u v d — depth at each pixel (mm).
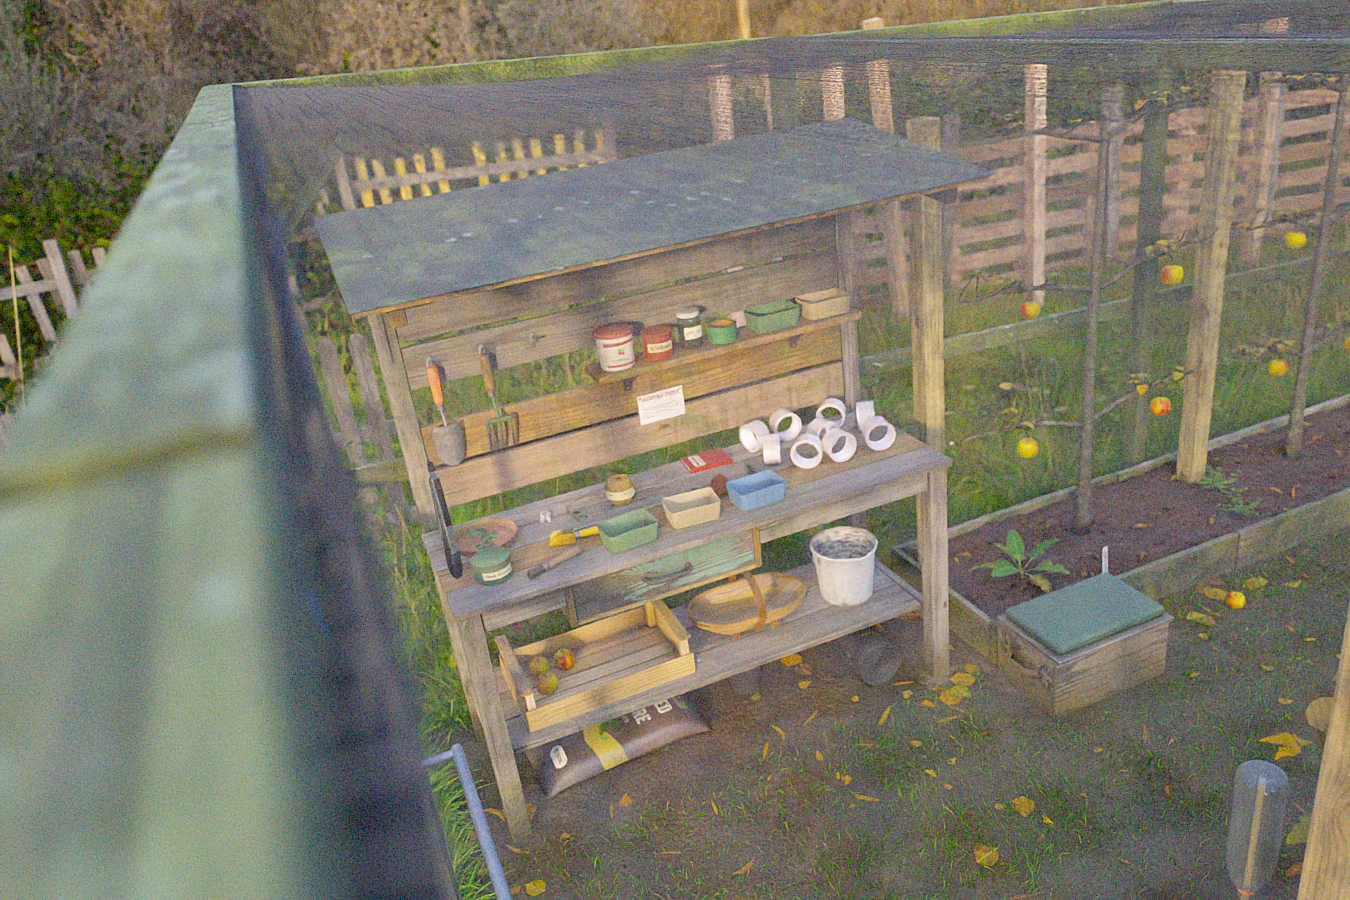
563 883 2784
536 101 1948
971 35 3233
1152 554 3662
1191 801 2799
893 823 2856
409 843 239
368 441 4320
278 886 142
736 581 3390
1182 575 233
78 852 152
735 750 3201
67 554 245
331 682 317
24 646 209
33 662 202
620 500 3032
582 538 2897
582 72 2789
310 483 408
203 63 14052
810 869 2746
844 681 3442
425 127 1417
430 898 232
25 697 192
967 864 2699
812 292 488
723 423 3308
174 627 208
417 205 2746
